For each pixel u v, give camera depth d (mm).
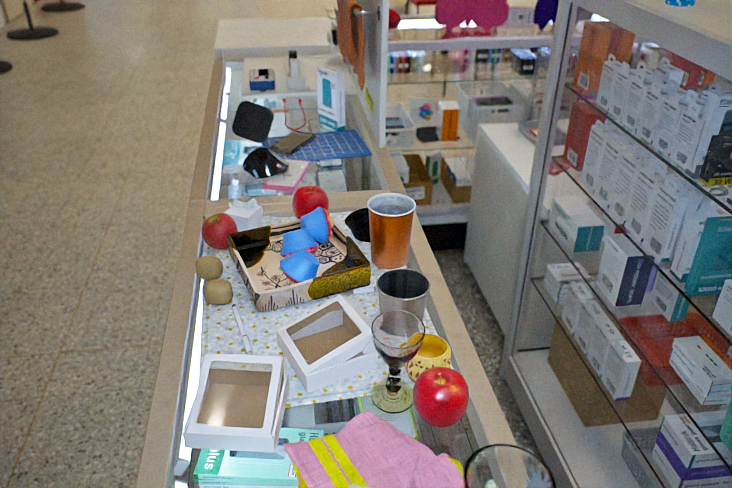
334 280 1126
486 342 2507
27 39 6218
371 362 984
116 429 2125
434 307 1141
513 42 2560
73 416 2173
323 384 957
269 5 7687
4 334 2531
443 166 3124
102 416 2173
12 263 2954
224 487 982
